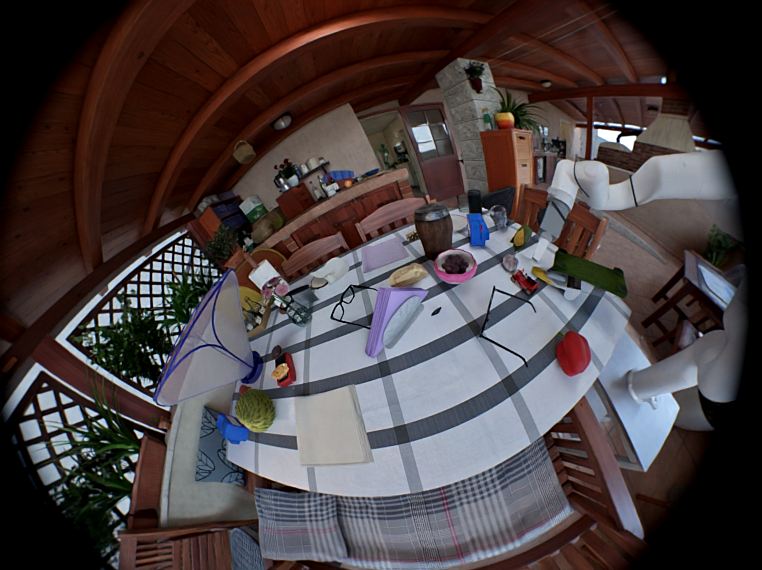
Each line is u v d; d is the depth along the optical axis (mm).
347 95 898
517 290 304
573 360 104
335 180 1544
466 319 334
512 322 267
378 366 354
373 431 247
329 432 268
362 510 212
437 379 277
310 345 487
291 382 401
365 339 422
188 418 353
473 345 287
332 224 1463
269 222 1400
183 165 370
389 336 364
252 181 1476
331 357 423
